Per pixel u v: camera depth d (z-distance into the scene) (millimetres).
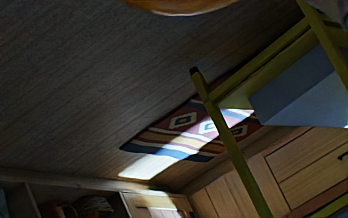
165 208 3537
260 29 2768
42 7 2119
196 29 2577
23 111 2571
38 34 2222
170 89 2886
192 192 3881
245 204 3685
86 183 3236
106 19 2301
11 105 2505
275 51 2615
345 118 3110
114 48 2464
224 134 2716
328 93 2784
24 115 2597
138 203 3370
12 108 2524
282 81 2736
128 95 2786
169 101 2972
